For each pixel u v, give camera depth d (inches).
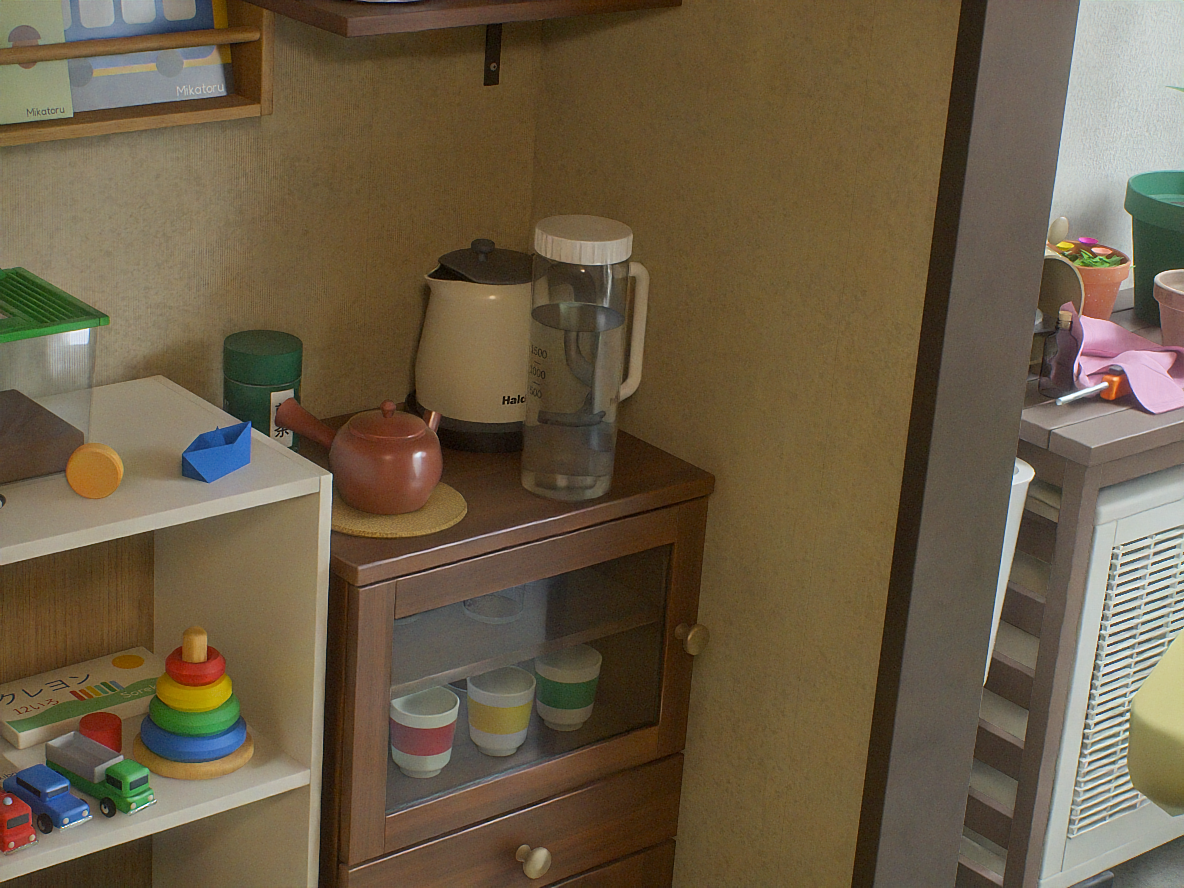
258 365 90.73
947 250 85.21
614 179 98.36
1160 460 113.11
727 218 93.68
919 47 84.65
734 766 99.27
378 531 87.49
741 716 98.37
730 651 98.16
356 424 88.57
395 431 88.10
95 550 92.59
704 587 98.68
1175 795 14.42
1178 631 122.34
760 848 98.96
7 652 91.49
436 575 87.72
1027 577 118.64
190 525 91.83
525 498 91.93
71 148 87.85
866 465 90.35
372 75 95.39
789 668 95.64
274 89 92.66
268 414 91.51
